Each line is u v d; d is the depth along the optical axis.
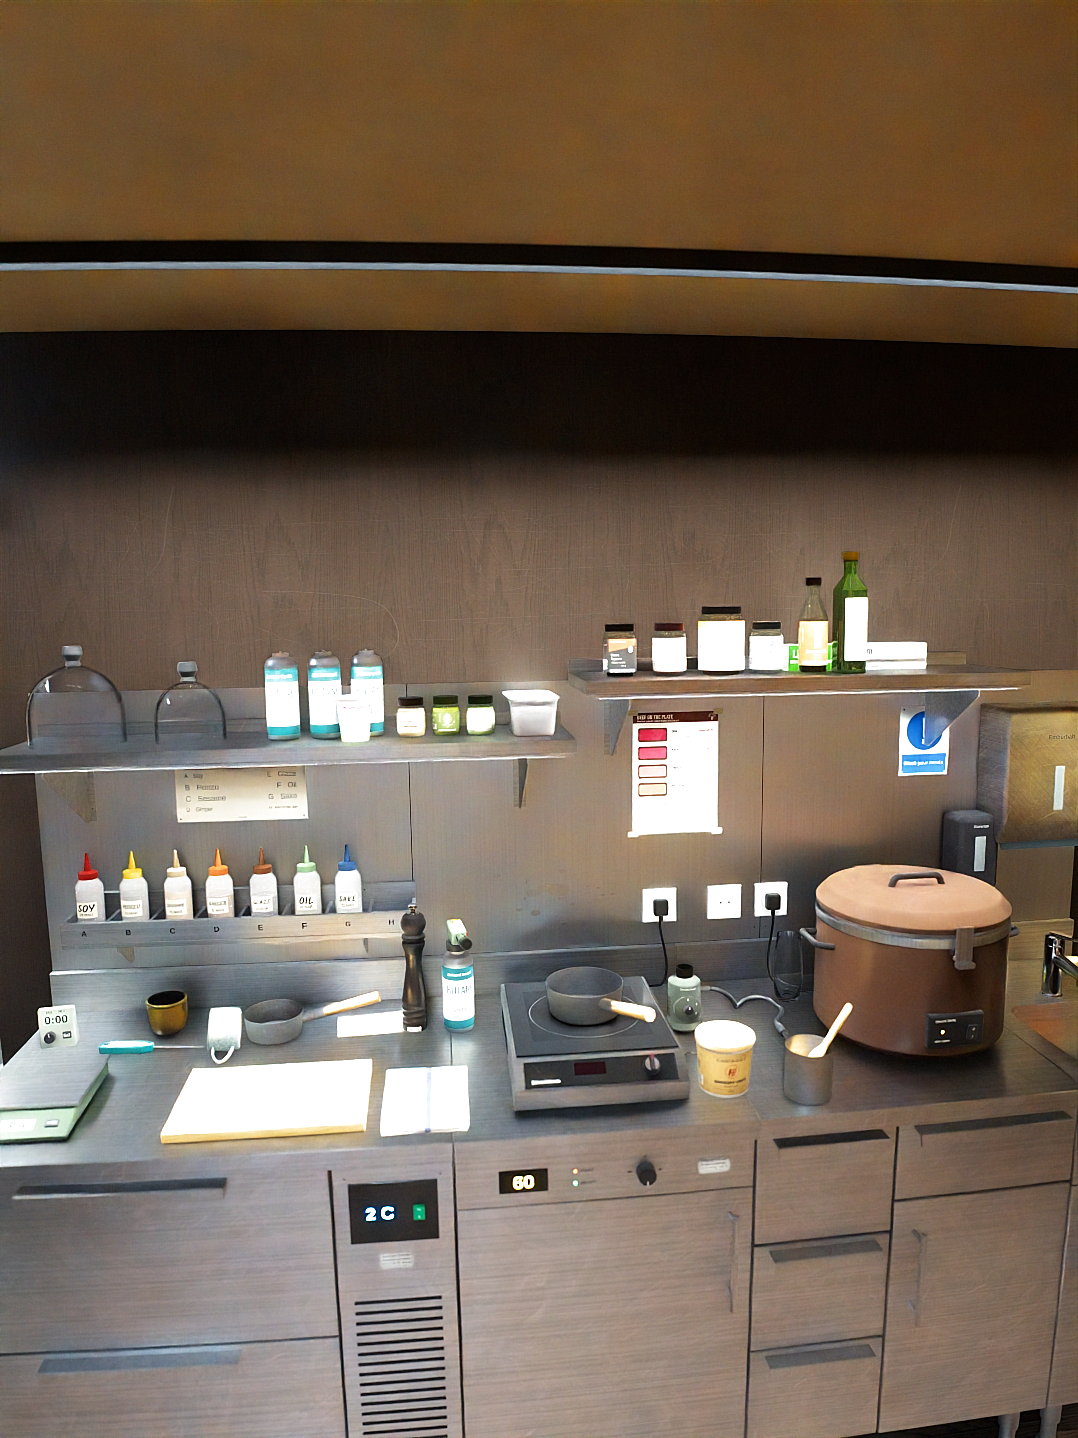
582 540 2.160
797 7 0.931
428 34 0.974
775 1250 1.728
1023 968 2.329
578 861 2.249
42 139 1.164
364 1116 1.667
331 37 0.974
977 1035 1.823
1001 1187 1.765
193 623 2.092
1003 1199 1.769
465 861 2.221
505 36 0.981
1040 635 2.305
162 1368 1.597
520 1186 1.655
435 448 2.102
